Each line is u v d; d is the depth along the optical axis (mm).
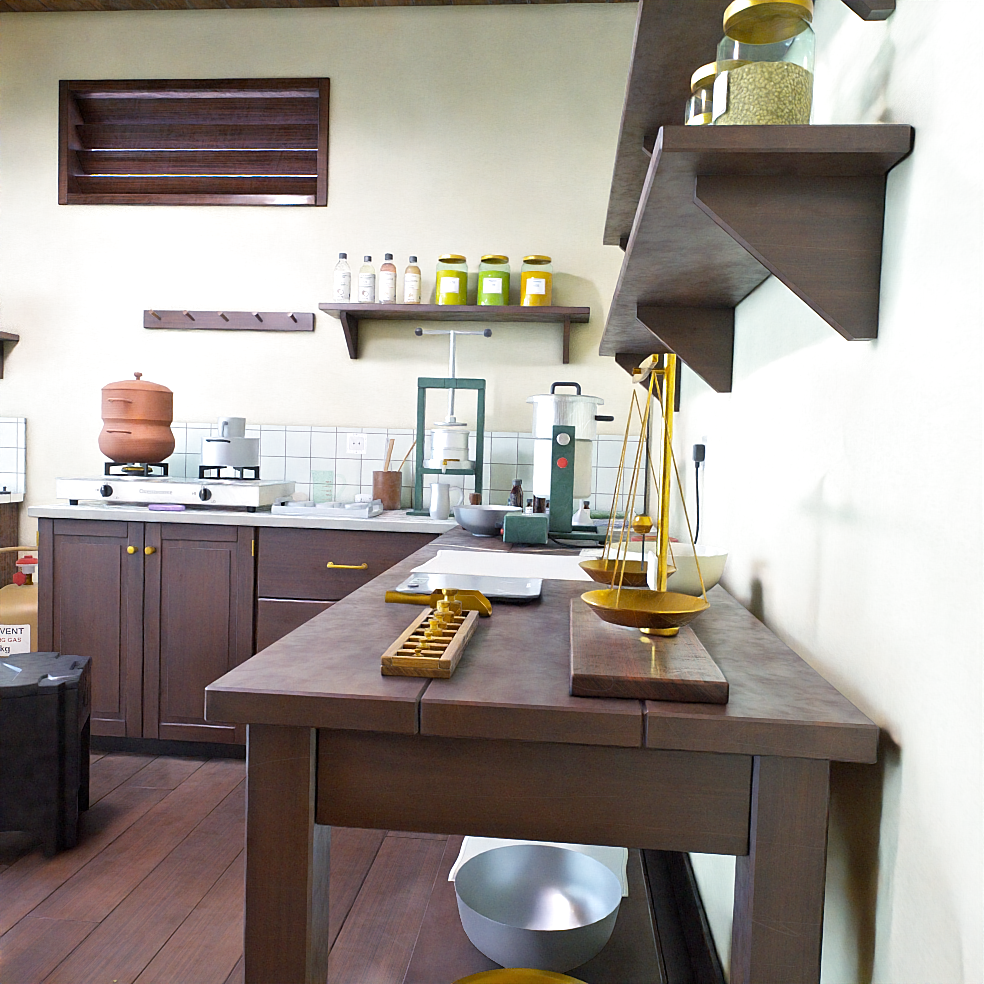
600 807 811
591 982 1365
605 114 3126
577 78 3129
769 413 1297
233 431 2938
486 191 3179
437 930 1499
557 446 2158
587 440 2231
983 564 615
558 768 813
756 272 1292
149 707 2764
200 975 1669
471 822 823
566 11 3122
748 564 1408
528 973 1227
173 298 3309
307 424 3284
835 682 939
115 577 2756
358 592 1341
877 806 802
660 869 2154
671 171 845
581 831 814
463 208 3190
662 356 2374
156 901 1932
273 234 3261
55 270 3348
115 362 3343
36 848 2161
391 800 830
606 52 3116
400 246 3219
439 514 2741
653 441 3096
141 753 2836
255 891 838
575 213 3153
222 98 3295
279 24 3221
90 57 3294
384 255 3226
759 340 1386
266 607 2712
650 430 3166
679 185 888
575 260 3161
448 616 1037
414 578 1383
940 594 684
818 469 1032
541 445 2231
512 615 1194
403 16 3177
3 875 2024
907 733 739
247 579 2713
